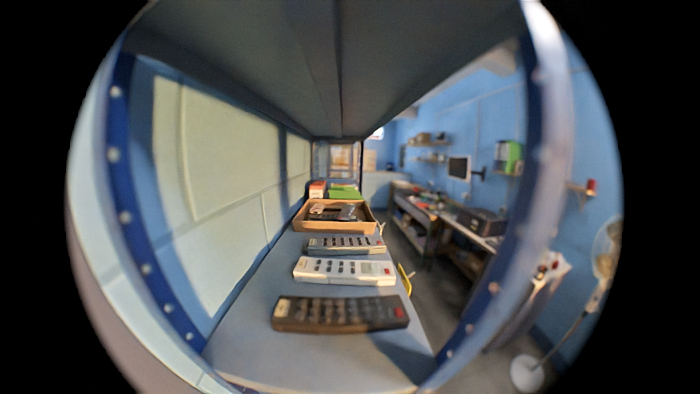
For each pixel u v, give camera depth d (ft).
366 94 0.899
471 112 5.808
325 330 0.551
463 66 0.351
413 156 12.778
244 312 0.624
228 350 0.428
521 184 0.238
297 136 2.079
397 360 0.454
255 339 0.505
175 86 0.354
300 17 0.261
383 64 0.545
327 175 6.026
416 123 11.816
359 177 3.131
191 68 0.343
